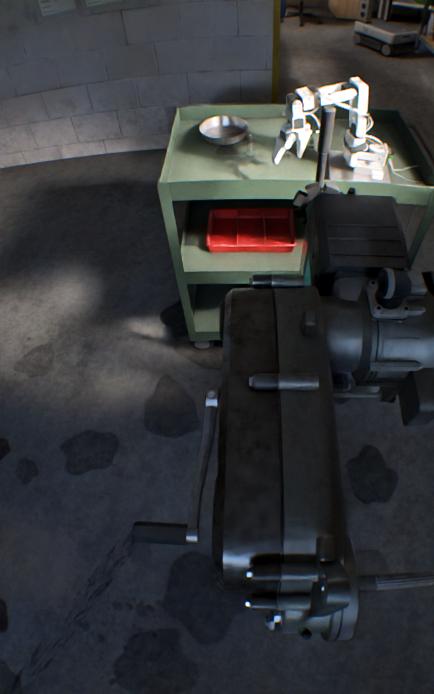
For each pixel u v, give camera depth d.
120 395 1.615
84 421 1.564
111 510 1.379
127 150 2.553
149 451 1.488
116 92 2.175
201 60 2.001
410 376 0.473
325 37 3.765
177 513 1.364
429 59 3.451
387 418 1.494
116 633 1.157
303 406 0.397
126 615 1.188
